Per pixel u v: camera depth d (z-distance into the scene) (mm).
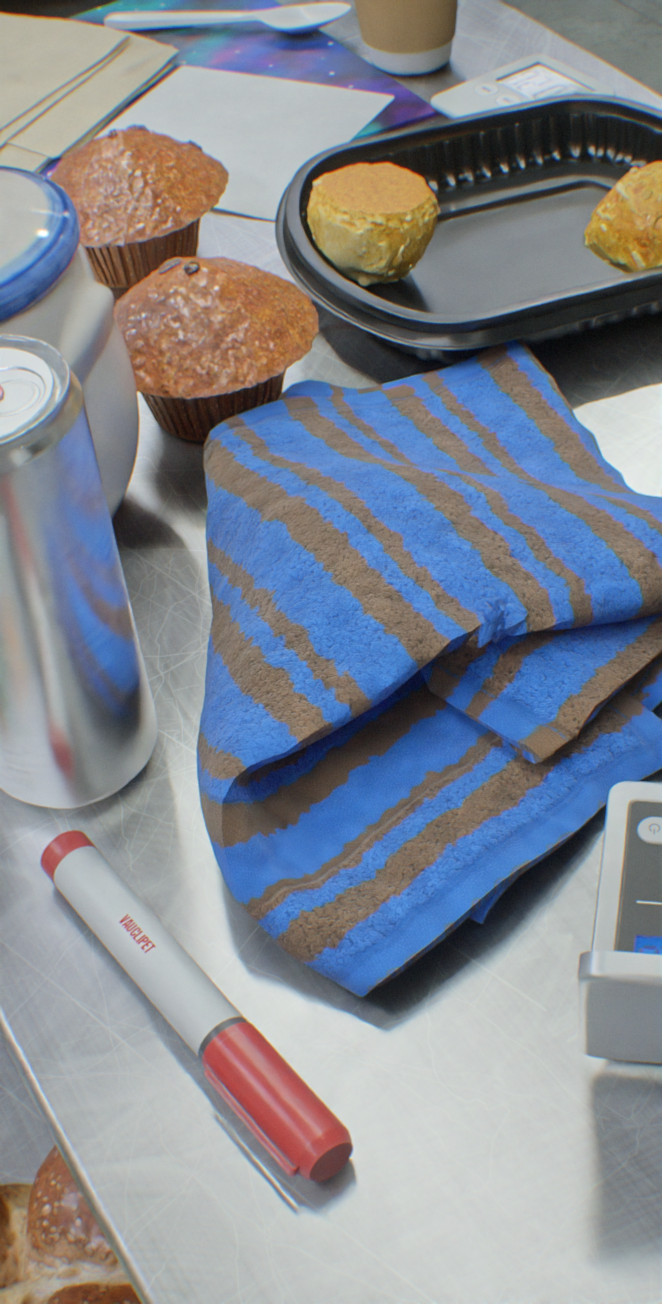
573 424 637
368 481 555
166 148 718
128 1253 431
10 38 905
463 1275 419
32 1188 548
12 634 476
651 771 524
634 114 767
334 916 480
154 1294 422
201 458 654
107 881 497
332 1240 429
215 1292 421
